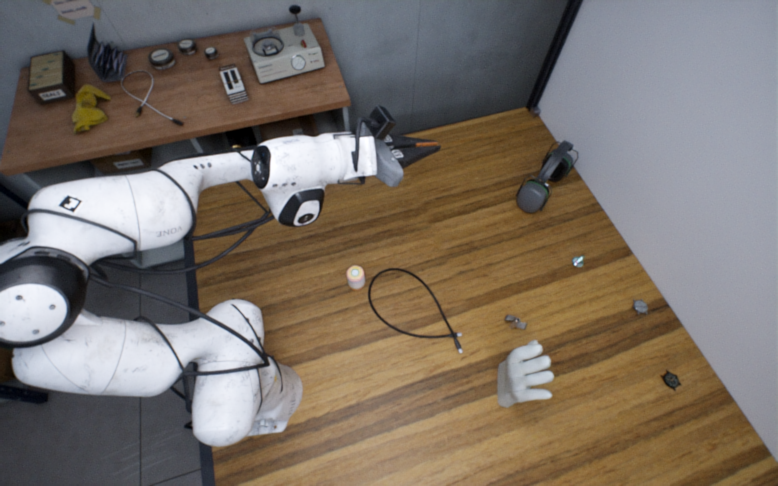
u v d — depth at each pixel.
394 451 0.961
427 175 1.368
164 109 1.391
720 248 0.954
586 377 1.050
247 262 1.200
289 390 0.945
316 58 1.467
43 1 1.342
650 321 1.126
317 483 0.927
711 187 0.936
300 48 1.445
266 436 0.973
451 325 1.113
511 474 0.940
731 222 0.912
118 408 1.731
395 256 1.216
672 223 1.066
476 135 1.460
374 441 0.970
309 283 1.169
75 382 0.534
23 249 0.472
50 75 1.377
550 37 2.133
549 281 1.182
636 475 0.943
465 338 1.096
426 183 1.351
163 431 1.690
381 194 1.327
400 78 2.068
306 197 0.674
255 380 0.704
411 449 0.963
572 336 1.102
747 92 0.810
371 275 1.184
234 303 0.742
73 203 0.497
